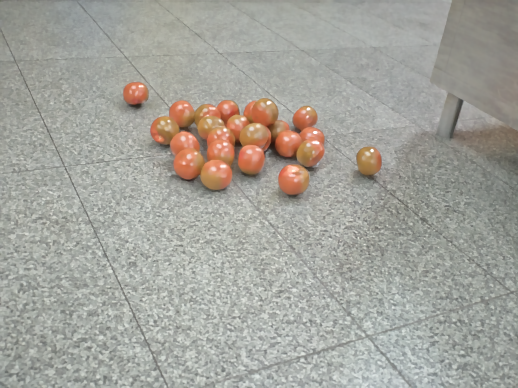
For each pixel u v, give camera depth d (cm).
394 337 88.6
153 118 142.5
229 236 105.2
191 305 89.0
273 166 129.5
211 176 115.0
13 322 81.7
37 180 112.9
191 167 116.8
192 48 190.3
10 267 91.1
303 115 142.7
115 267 94.2
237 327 86.3
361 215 116.8
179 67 174.2
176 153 123.4
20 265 91.8
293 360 82.2
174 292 91.0
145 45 187.1
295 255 102.9
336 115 158.2
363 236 110.6
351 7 266.2
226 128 128.8
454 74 145.4
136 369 77.4
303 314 90.4
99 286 90.0
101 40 185.9
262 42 205.1
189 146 122.4
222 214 110.9
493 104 136.5
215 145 121.8
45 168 117.0
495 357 87.7
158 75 166.7
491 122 168.0
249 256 101.0
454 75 145.5
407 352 86.3
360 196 123.1
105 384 74.8
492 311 96.6
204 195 115.8
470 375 83.9
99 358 78.2
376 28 240.4
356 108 164.2
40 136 127.9
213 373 78.5
